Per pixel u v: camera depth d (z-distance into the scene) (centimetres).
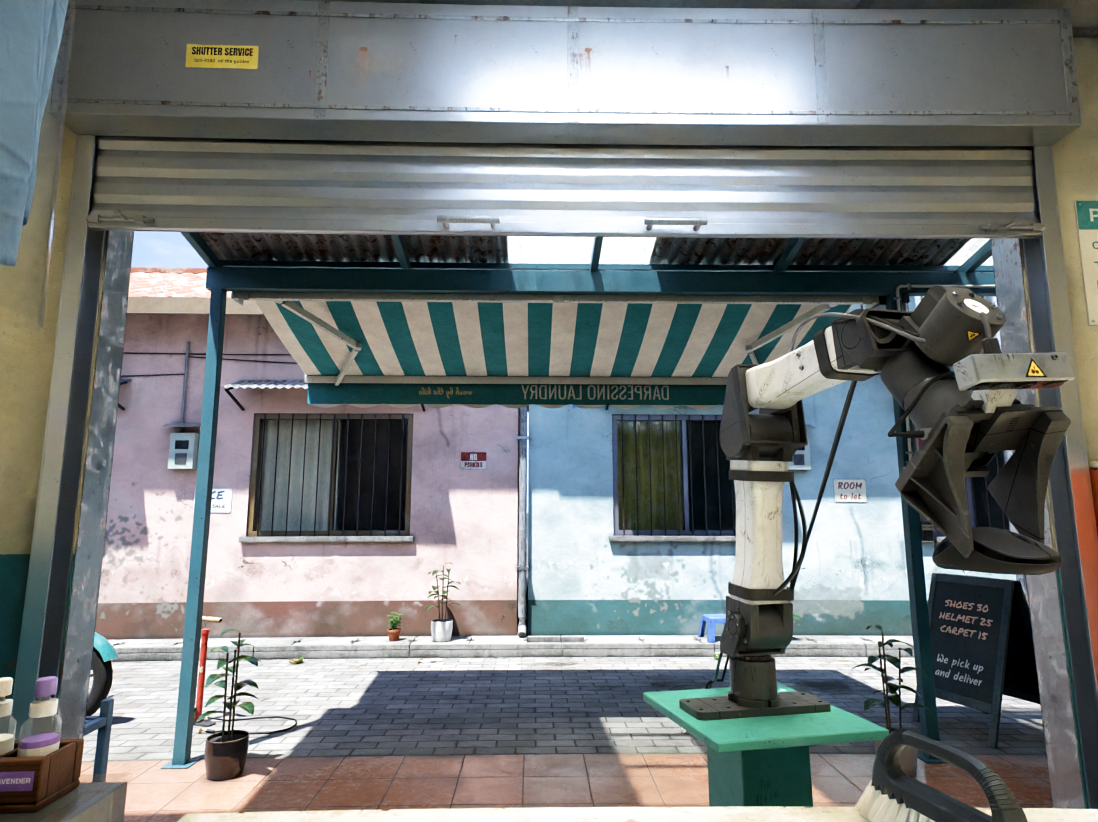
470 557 640.5
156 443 650.1
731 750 82.7
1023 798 304.3
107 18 199.9
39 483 191.0
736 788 91.0
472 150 210.1
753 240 375.6
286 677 519.6
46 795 63.4
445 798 299.3
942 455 61.8
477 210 207.6
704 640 606.8
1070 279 215.8
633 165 210.3
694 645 592.5
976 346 65.6
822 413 668.6
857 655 594.5
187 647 348.6
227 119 197.6
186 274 953.5
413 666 554.2
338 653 585.2
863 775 327.5
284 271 379.2
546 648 589.4
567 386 511.2
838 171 211.4
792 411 97.2
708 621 605.3
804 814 72.9
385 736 381.8
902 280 386.3
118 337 215.8
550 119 198.4
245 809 290.1
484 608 633.7
